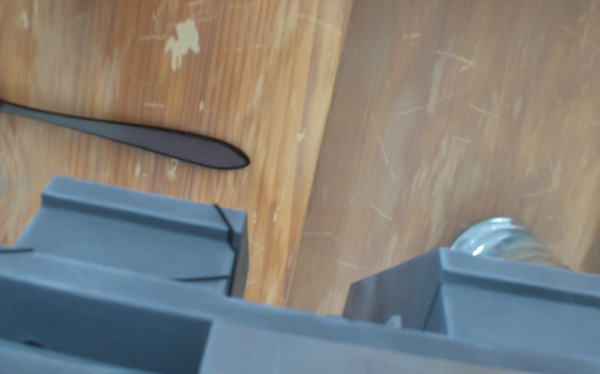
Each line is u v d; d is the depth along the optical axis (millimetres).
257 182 370
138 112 343
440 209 440
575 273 95
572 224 466
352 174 418
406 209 435
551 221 461
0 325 76
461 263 92
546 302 91
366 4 380
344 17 345
